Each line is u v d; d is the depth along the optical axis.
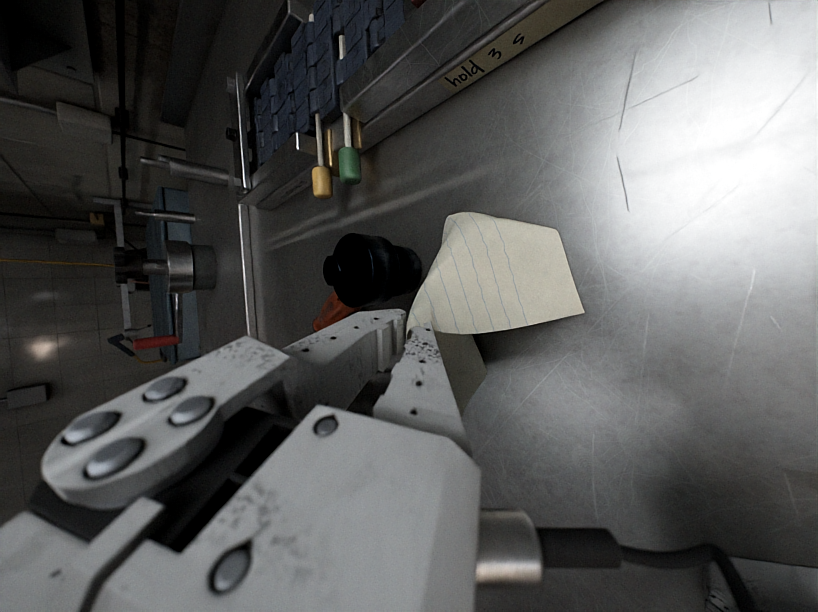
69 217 1.552
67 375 1.986
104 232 1.771
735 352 0.091
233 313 0.464
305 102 0.217
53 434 1.935
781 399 0.085
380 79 0.146
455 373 0.127
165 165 0.387
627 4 0.104
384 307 0.213
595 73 0.112
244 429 0.053
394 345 0.109
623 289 0.110
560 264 0.123
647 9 0.100
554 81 0.123
